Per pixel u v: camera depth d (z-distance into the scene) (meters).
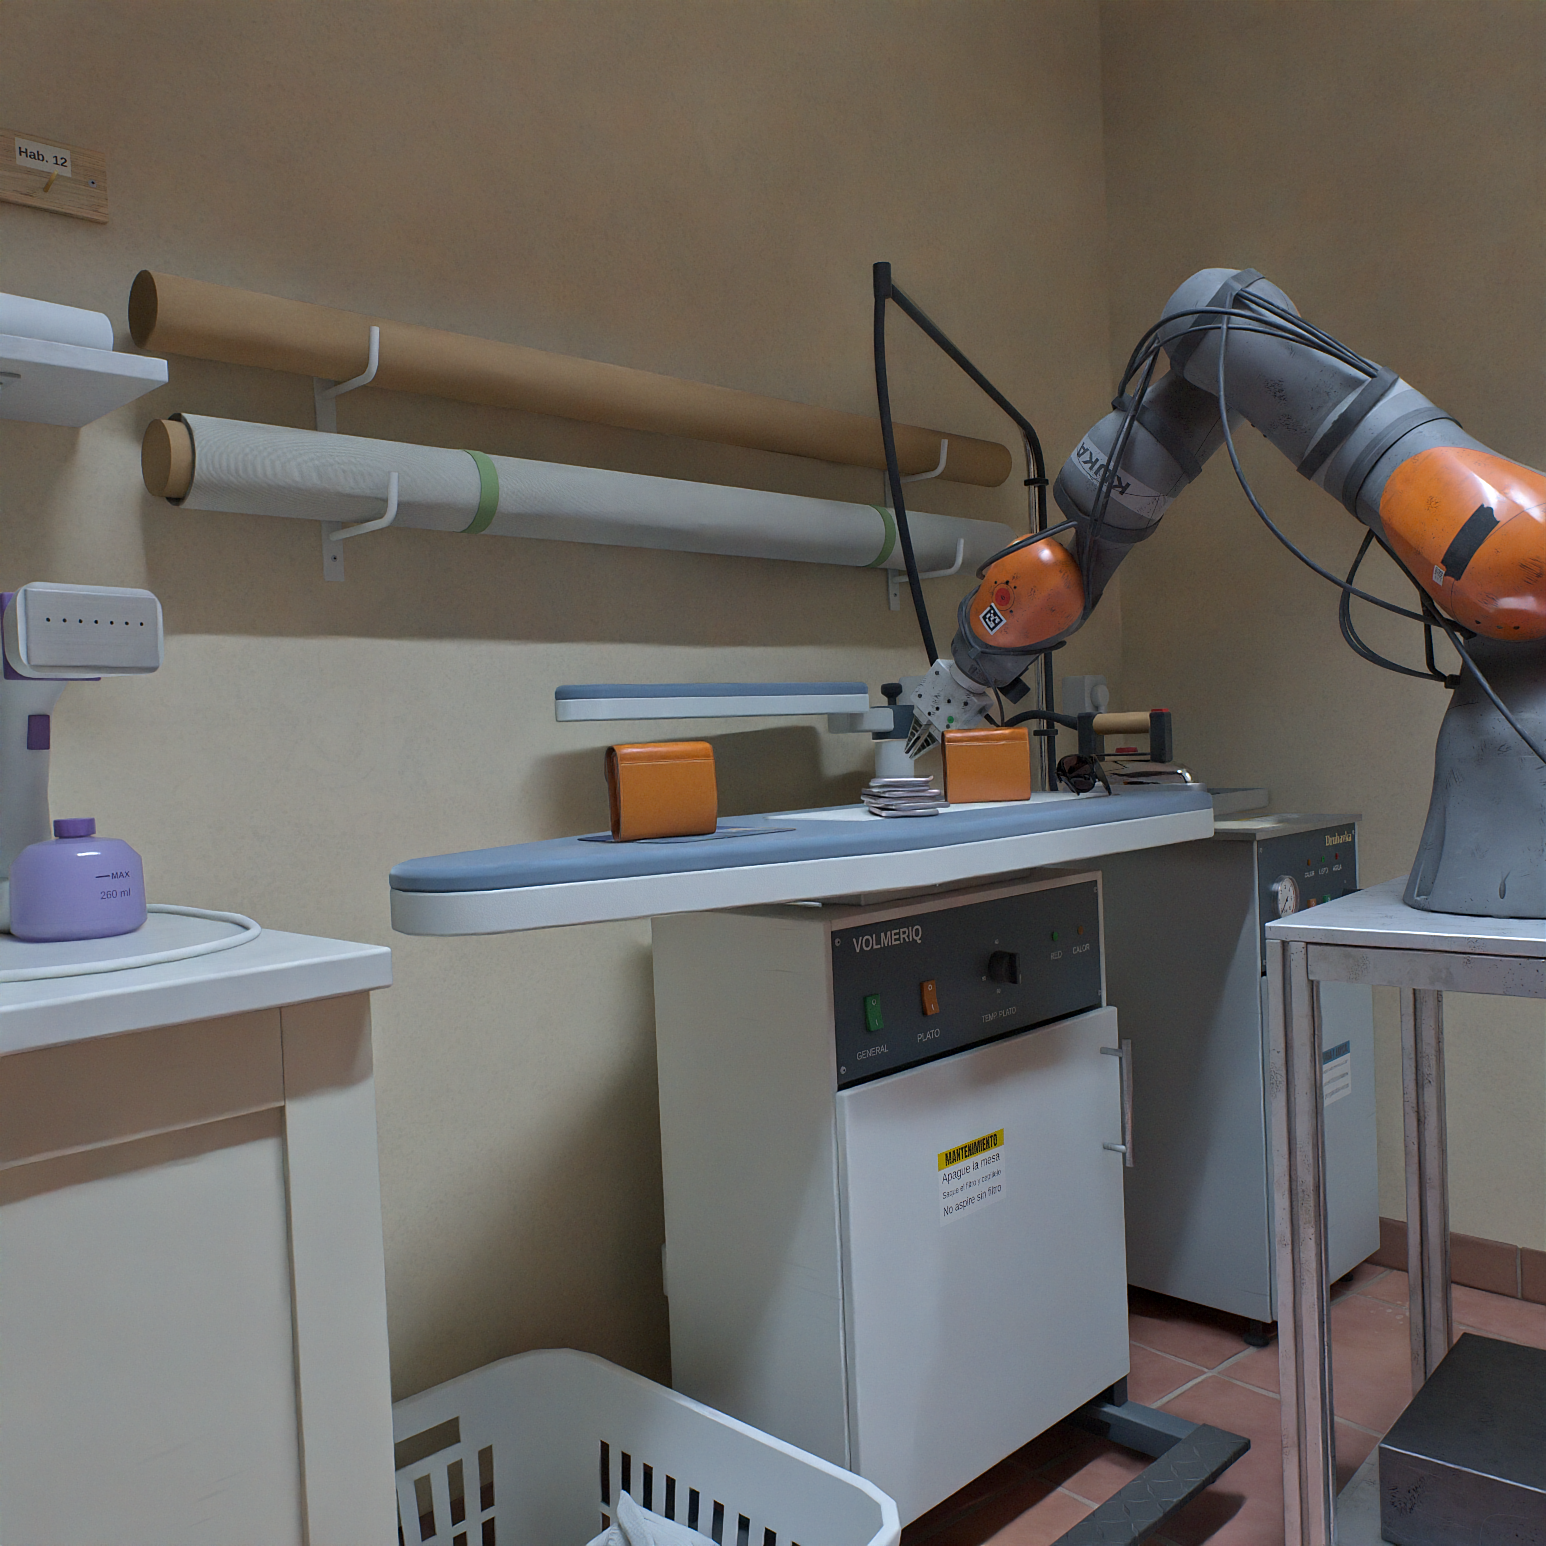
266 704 1.522
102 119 1.405
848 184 2.219
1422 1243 1.726
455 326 1.698
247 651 1.507
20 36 1.352
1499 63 2.253
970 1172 1.632
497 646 1.736
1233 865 2.159
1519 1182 2.318
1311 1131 1.369
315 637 1.564
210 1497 0.940
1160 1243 2.284
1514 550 1.321
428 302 1.671
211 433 1.370
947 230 2.402
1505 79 2.247
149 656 1.164
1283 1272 1.394
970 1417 1.628
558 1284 1.793
